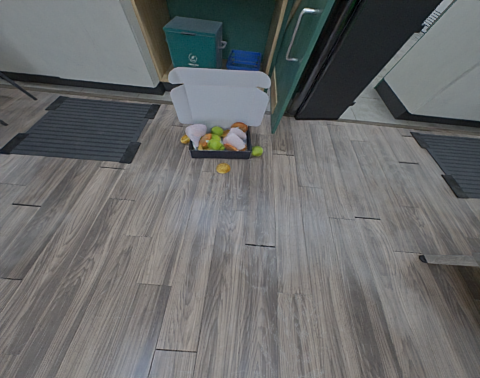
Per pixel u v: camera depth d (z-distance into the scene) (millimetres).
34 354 449
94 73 940
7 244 584
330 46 689
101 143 848
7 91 1027
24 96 1012
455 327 541
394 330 526
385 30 632
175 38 876
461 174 897
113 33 752
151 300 527
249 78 625
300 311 537
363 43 668
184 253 606
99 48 815
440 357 499
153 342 476
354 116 1124
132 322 496
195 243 626
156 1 863
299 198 759
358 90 876
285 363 471
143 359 457
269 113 1077
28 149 798
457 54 836
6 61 931
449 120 1110
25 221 629
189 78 622
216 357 469
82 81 1055
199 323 505
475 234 721
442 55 900
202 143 803
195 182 768
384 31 635
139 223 652
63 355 451
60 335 471
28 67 954
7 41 833
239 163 844
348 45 671
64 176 741
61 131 873
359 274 606
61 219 641
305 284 578
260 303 541
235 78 624
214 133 838
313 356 482
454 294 592
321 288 575
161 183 753
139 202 698
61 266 560
